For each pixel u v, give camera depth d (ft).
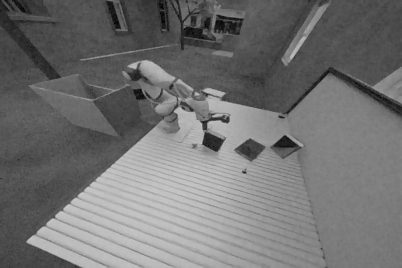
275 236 2.168
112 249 1.864
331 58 4.692
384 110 2.062
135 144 3.415
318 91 3.958
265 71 16.353
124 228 2.058
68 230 1.975
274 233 2.227
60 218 2.077
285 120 5.065
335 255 1.903
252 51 15.024
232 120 4.745
